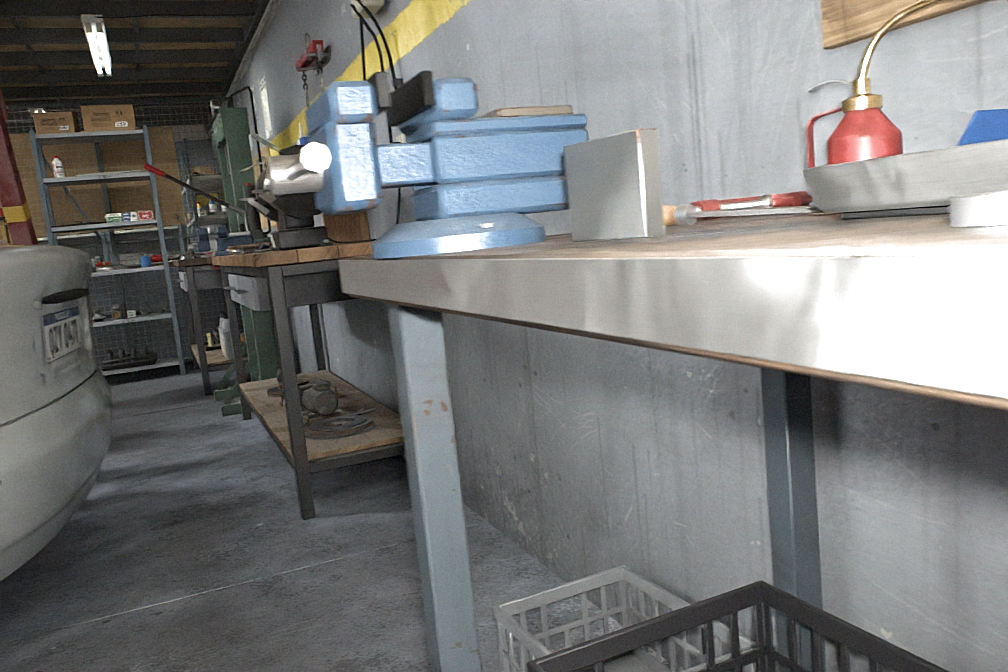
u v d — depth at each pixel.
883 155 0.861
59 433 2.085
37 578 2.518
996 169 0.404
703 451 1.473
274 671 1.819
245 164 4.660
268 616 2.094
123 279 6.811
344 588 2.216
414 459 0.945
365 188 0.716
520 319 0.502
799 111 1.145
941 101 0.944
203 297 7.067
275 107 5.124
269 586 2.280
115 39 5.285
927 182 0.445
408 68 2.662
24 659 1.997
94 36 4.966
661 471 1.612
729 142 1.288
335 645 1.907
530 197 0.783
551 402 2.032
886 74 1.006
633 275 0.377
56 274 2.196
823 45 1.061
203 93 7.714
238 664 1.866
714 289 0.324
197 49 6.039
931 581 1.055
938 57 0.939
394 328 0.941
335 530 2.669
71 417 2.205
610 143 0.597
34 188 6.462
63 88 6.784
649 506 1.673
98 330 6.769
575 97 1.706
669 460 1.580
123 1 4.746
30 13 4.571
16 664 1.976
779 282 0.290
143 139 6.629
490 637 1.870
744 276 0.307
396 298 0.754
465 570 0.970
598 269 0.406
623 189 0.593
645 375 1.614
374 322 3.583
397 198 2.989
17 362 1.946
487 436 2.487
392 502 2.891
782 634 1.219
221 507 3.035
